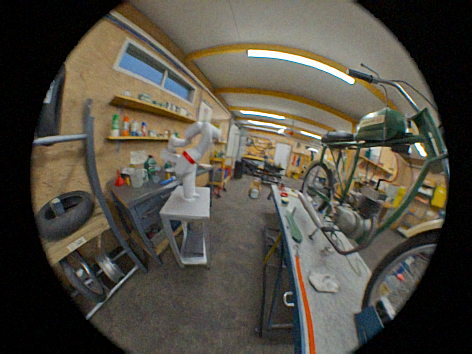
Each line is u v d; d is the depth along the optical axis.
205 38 0.565
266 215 2.001
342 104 1.208
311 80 1.040
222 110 2.738
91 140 0.178
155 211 0.668
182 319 0.265
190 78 1.152
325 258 0.400
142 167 0.910
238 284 0.698
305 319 0.117
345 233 0.343
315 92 1.300
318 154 5.395
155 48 0.383
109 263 0.243
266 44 0.625
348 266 0.289
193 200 0.730
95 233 0.194
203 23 0.340
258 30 0.443
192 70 1.096
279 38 0.497
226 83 1.722
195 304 0.428
